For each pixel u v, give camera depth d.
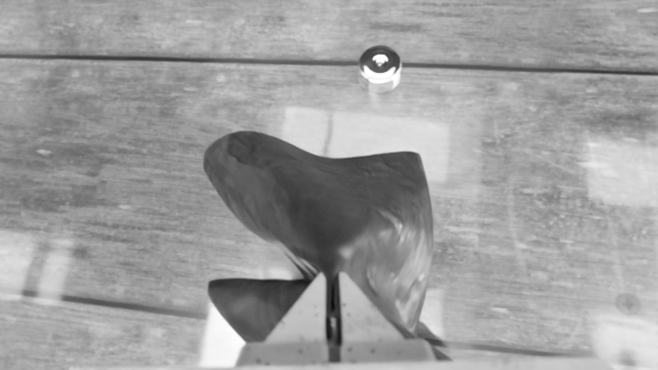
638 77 0.350
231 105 0.387
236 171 0.232
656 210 0.319
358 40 0.391
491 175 0.341
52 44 0.432
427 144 0.355
